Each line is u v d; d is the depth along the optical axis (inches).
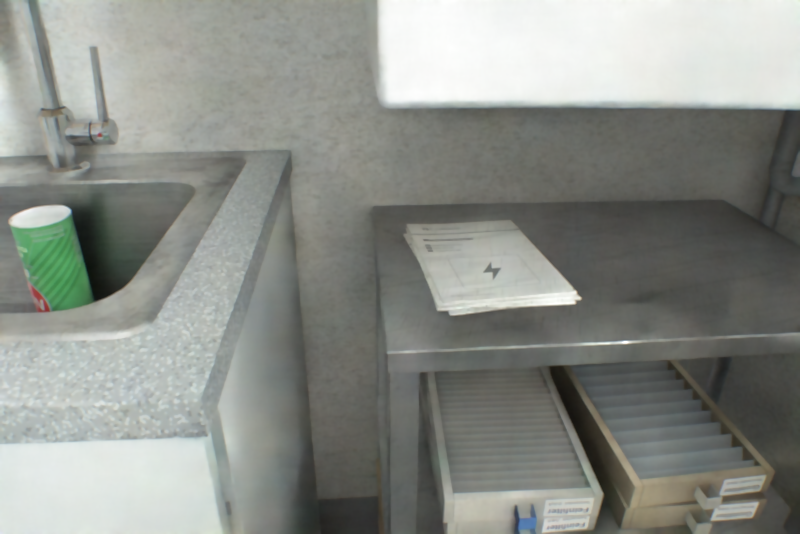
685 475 28.58
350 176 34.33
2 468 14.24
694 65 16.62
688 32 16.17
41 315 16.42
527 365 21.37
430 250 27.43
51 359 14.66
